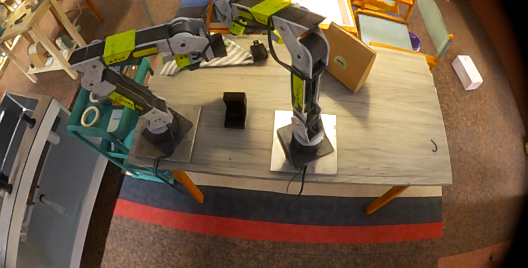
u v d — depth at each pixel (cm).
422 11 115.0
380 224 136.5
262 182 154.7
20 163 83.6
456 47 190.2
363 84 92.0
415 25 202.9
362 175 78.0
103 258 139.1
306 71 50.7
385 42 140.4
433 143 79.5
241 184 155.2
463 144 149.9
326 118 86.1
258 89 94.2
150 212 151.4
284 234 140.7
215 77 98.1
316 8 108.4
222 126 89.2
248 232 142.9
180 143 86.6
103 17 244.1
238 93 83.1
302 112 64.9
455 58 184.1
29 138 88.6
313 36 47.5
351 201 144.7
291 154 80.4
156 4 238.9
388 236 132.6
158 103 74.9
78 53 48.1
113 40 49.7
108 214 152.0
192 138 87.0
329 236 137.5
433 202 136.6
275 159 81.7
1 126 105.5
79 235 124.8
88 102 106.3
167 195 155.4
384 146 81.2
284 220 144.1
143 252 140.7
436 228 128.9
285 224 143.1
